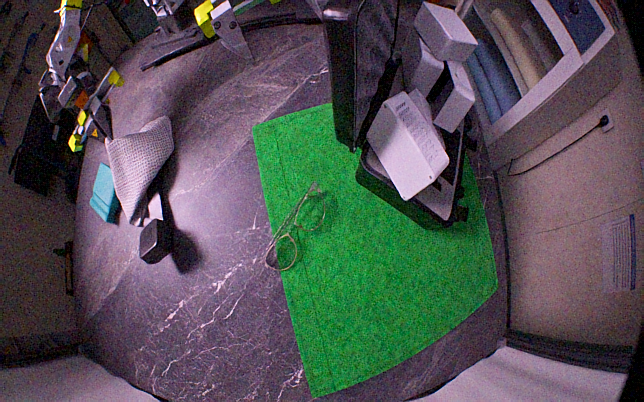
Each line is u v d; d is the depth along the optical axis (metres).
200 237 0.324
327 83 0.378
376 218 0.321
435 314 0.286
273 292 0.306
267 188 0.334
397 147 0.220
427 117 0.245
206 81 0.390
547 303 0.517
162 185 0.344
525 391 0.112
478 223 0.314
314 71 0.385
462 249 0.306
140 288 0.304
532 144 0.618
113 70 0.223
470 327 0.278
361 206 0.325
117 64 0.446
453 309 0.285
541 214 0.635
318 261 0.310
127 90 0.409
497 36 0.502
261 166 0.342
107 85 0.232
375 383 0.270
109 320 0.285
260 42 0.408
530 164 0.708
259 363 0.282
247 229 0.325
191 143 0.359
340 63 0.148
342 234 0.317
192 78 0.395
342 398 0.267
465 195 0.325
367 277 0.303
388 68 0.295
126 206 0.309
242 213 0.331
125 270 0.310
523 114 0.432
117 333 0.281
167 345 0.283
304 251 0.313
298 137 0.351
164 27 0.368
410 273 0.302
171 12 0.332
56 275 0.694
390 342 0.281
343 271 0.306
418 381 0.265
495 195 0.328
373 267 0.306
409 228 0.317
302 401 0.267
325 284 0.303
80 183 0.357
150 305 0.298
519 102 0.439
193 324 0.294
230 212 0.331
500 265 0.297
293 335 0.292
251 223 0.327
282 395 0.270
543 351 0.136
